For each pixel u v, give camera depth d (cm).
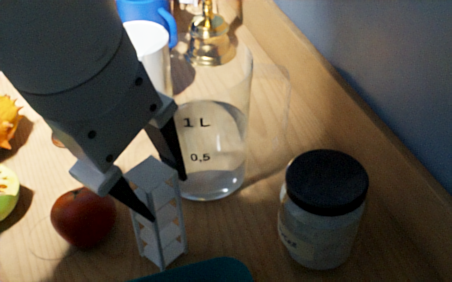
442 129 48.2
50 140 68.9
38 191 62.6
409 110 52.2
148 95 39.2
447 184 49.6
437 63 46.5
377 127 56.5
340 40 61.3
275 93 74.1
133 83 37.3
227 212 59.4
